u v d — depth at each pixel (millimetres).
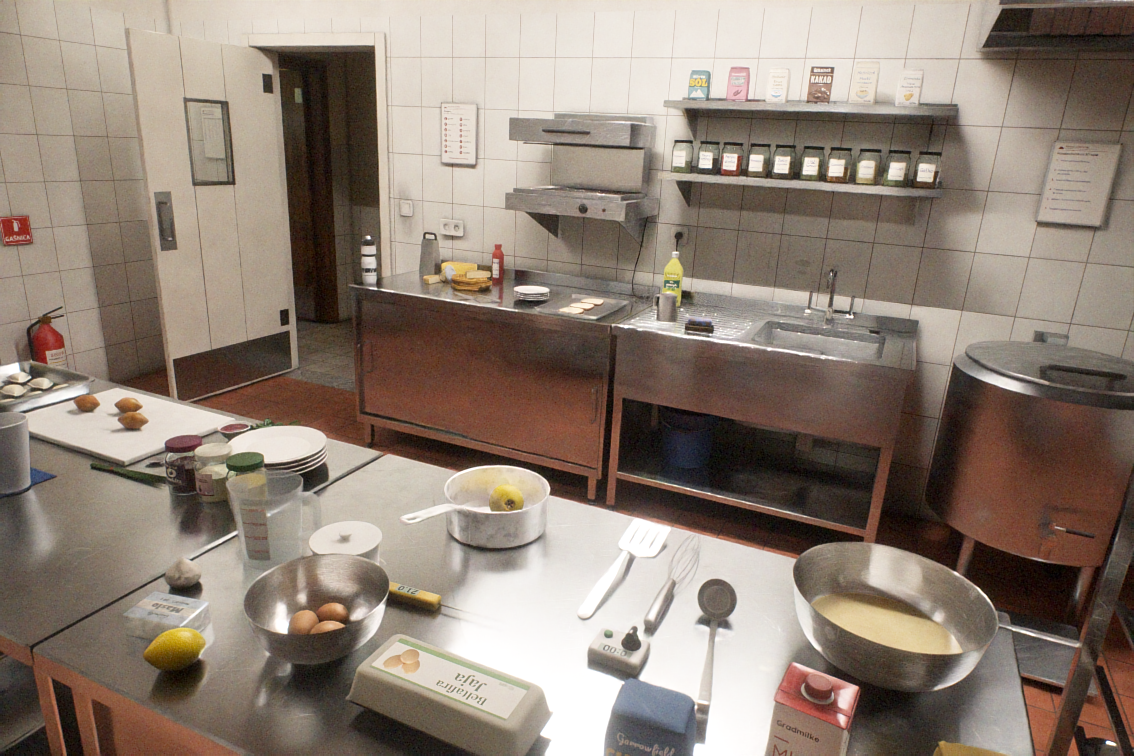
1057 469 2443
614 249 3750
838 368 2755
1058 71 2811
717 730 958
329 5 4076
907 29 2979
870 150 2965
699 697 967
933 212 3109
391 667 942
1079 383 2402
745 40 3240
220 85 4192
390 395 3767
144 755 1077
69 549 1284
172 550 1297
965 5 2878
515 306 3348
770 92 3081
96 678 993
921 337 3256
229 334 4551
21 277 4070
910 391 3333
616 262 3764
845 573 1209
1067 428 2400
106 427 1763
